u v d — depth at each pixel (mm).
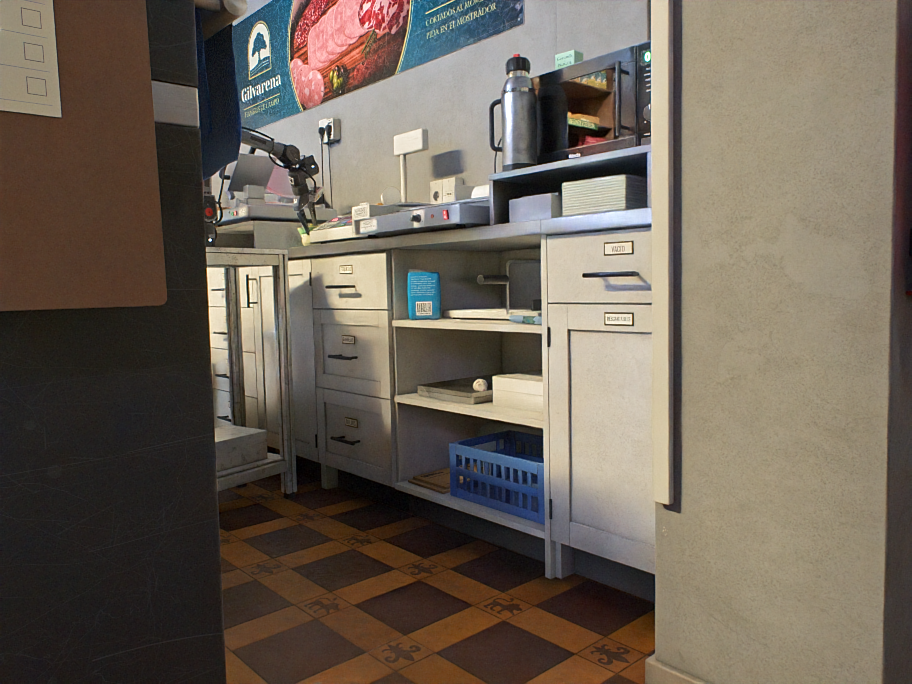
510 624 1546
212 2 664
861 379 934
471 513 1986
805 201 973
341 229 2390
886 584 930
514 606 1632
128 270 501
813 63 954
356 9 3170
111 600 569
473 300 2454
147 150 511
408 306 2207
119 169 499
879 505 928
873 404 926
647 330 1521
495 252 2517
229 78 718
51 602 541
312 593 1726
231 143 723
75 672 554
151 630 592
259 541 2090
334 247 2393
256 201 3090
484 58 2598
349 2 3207
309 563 1915
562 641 1468
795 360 997
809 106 961
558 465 1734
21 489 524
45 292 466
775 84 993
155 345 585
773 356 1020
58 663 545
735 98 1037
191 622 614
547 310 1729
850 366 943
